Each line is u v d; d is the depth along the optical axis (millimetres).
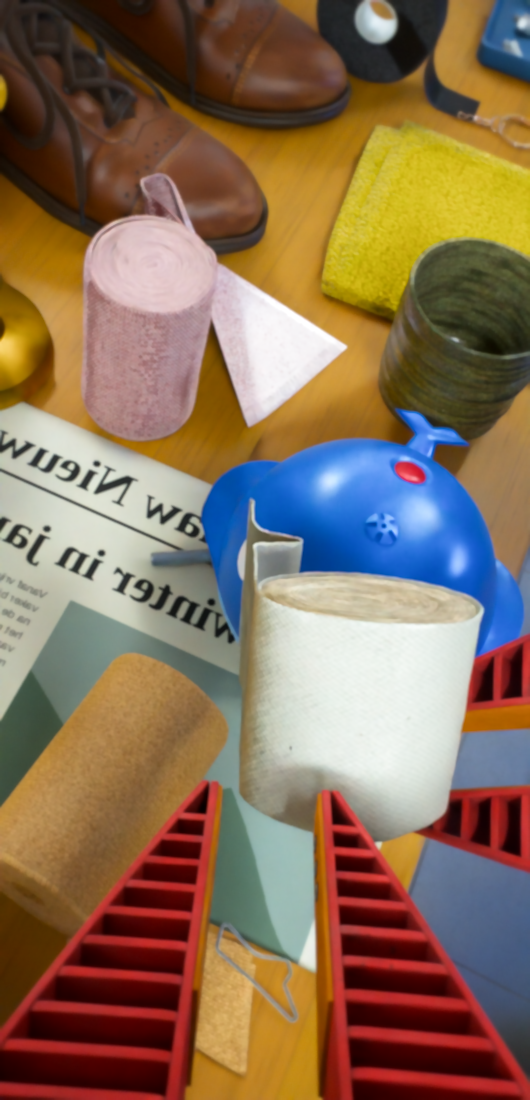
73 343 604
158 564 537
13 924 448
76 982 207
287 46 699
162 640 522
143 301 498
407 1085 187
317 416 608
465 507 478
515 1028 1345
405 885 484
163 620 527
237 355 600
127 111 633
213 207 628
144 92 657
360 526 455
